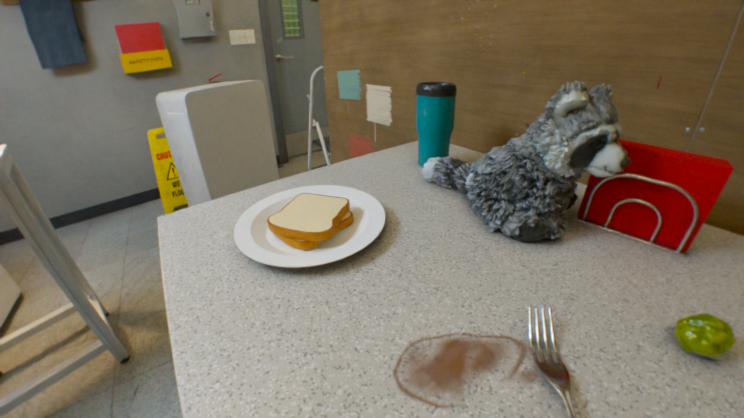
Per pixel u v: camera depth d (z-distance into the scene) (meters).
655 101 0.402
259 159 1.794
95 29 1.611
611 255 0.327
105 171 1.937
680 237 0.312
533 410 0.183
